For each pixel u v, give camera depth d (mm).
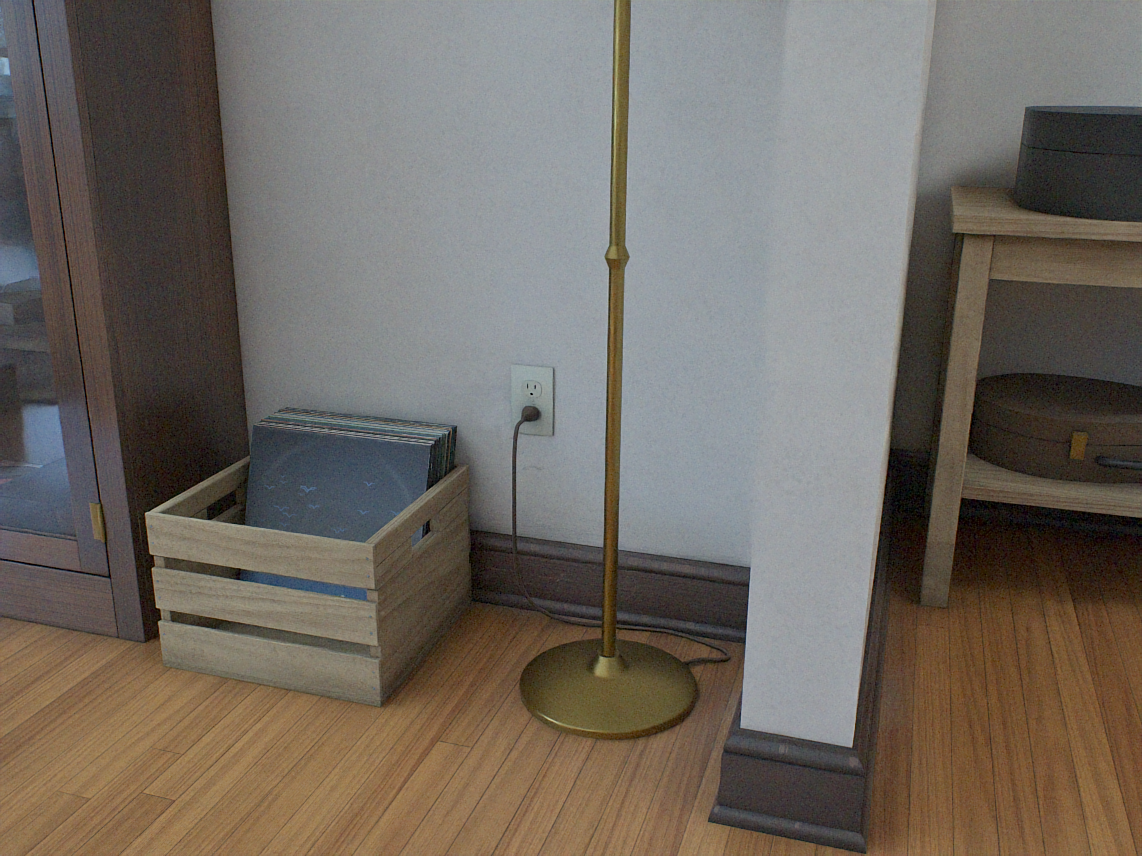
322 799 1375
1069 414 1834
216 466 1874
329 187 1769
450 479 1739
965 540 2148
